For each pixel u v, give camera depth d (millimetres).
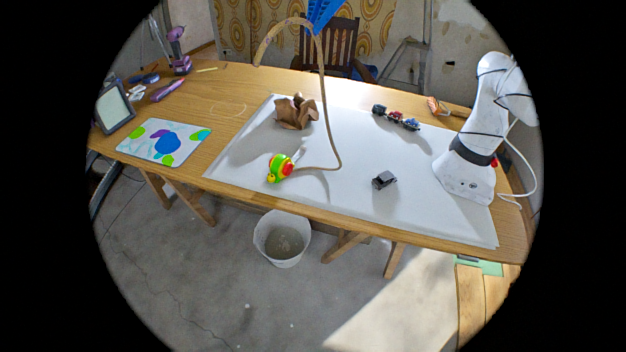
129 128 694
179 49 941
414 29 1883
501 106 443
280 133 722
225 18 2242
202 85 939
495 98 421
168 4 2416
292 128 729
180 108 796
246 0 2047
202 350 805
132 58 2189
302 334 908
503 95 389
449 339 888
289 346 868
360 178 606
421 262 1185
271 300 1002
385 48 2099
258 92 915
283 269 1115
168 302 929
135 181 1422
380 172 628
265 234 1103
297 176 593
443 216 534
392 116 806
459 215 538
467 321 933
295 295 1029
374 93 991
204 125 727
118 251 1056
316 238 1253
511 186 1666
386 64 2220
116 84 611
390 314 987
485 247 475
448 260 1198
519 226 520
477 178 546
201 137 679
